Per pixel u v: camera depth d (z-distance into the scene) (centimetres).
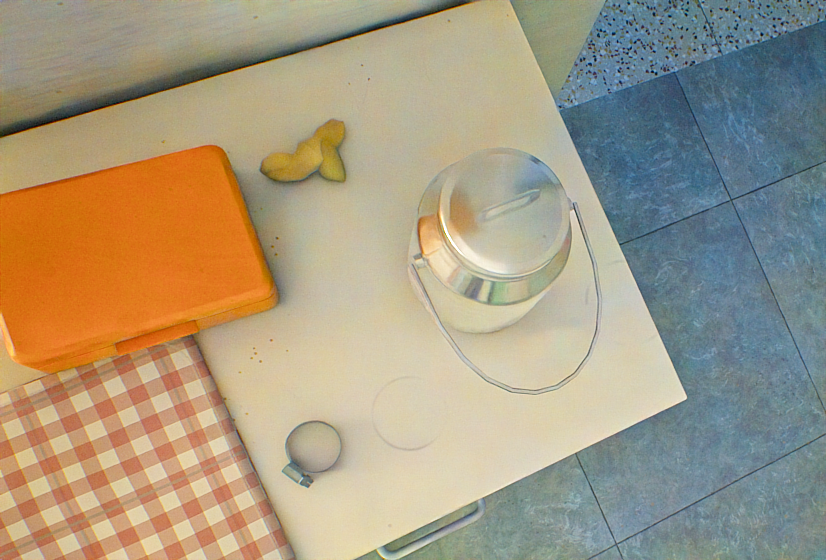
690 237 184.7
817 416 188.5
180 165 66.7
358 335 75.4
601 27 184.4
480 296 65.4
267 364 73.0
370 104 78.1
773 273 189.5
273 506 71.8
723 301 185.2
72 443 67.5
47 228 63.6
